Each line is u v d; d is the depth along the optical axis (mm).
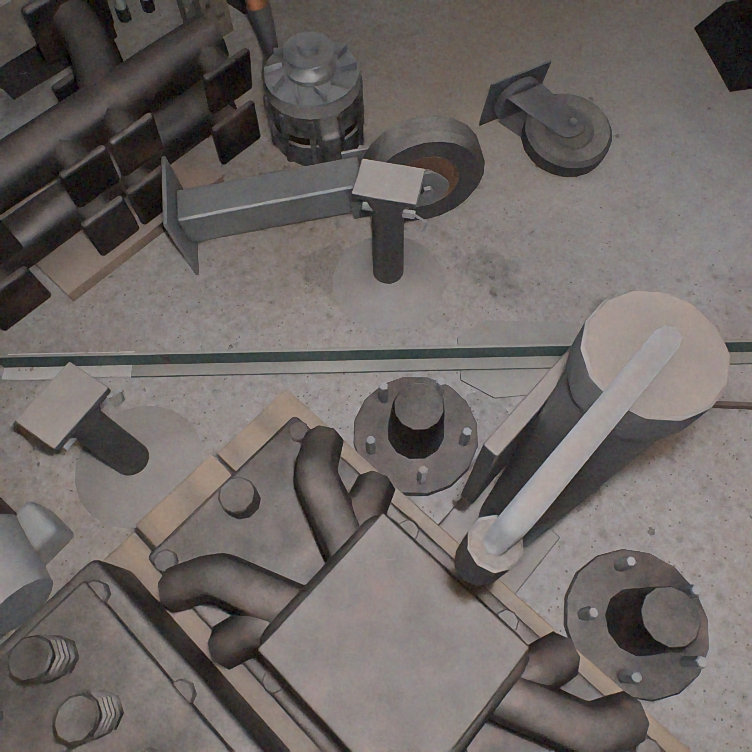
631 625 599
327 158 845
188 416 767
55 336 814
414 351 766
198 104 862
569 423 333
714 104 970
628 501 720
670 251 860
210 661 569
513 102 890
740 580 683
